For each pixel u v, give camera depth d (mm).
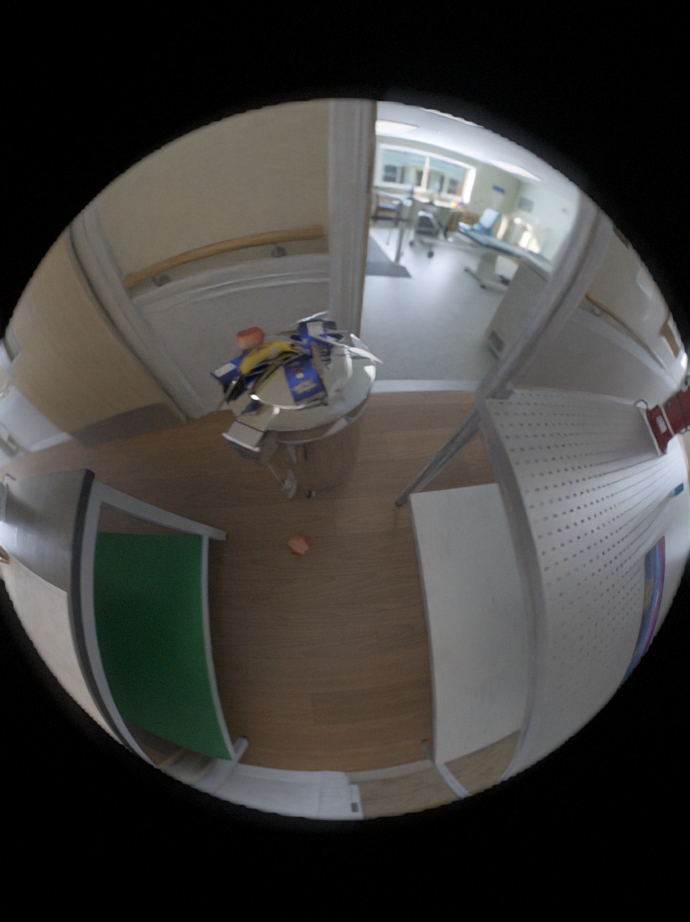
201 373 1055
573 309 731
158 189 263
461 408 1363
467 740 423
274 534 1023
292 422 550
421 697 697
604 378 1220
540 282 940
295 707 678
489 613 676
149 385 935
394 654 799
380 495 1114
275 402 570
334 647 814
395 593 918
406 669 765
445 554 780
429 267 2449
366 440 1246
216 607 863
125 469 1139
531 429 354
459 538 805
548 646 197
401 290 2042
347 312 861
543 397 393
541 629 222
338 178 389
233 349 964
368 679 749
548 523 279
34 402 623
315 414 561
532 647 237
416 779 419
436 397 1394
